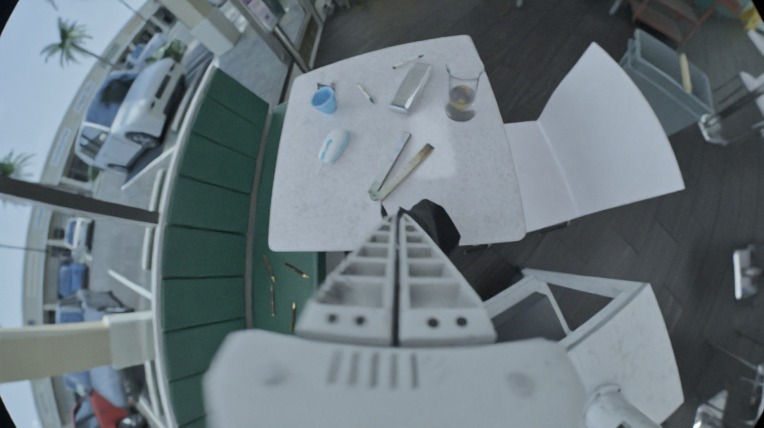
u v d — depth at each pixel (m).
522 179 0.614
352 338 0.059
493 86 1.168
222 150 0.746
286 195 0.459
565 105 0.474
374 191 0.388
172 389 0.402
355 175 0.418
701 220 0.579
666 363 0.178
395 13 1.591
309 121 0.490
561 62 1.060
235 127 0.806
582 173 0.493
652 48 0.562
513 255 0.960
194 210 0.623
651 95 0.634
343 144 0.427
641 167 0.295
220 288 0.687
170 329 0.469
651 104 0.671
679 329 0.531
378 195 0.384
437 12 1.456
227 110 0.760
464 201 0.350
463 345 0.058
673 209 0.680
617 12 0.956
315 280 0.744
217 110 0.711
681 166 0.681
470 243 0.340
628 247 0.763
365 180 0.409
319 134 0.469
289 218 0.443
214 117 0.700
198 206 0.639
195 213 0.626
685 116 0.521
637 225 0.762
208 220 0.676
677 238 0.644
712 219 0.538
